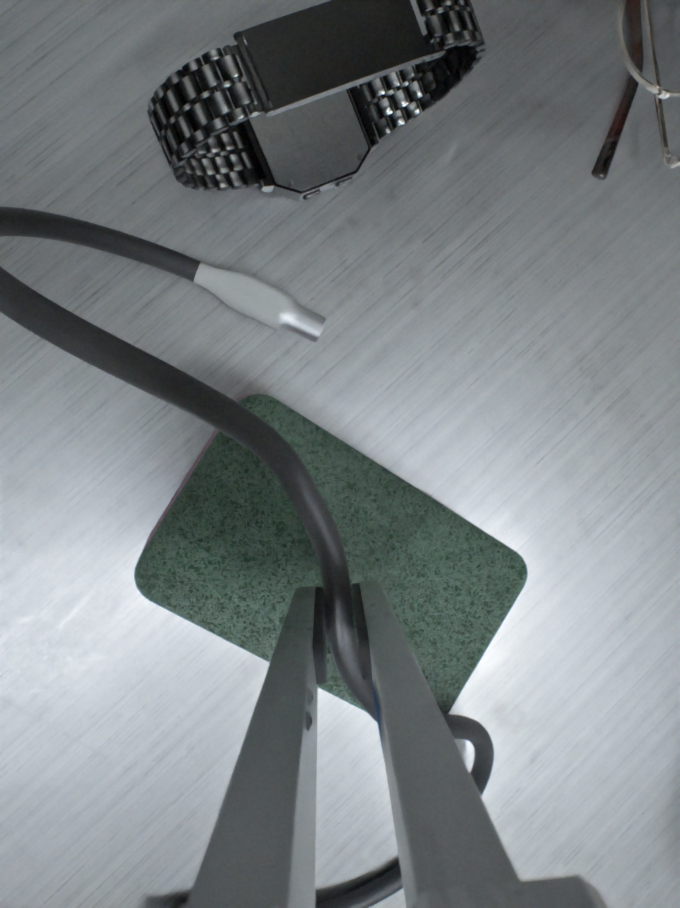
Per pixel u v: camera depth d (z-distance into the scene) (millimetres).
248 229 176
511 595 170
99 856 184
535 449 203
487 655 206
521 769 213
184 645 183
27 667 174
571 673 214
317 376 185
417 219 187
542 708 213
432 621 165
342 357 186
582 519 209
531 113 192
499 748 210
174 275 173
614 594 215
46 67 161
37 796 178
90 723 180
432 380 193
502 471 201
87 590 176
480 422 198
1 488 169
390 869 206
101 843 184
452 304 192
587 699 216
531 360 200
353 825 201
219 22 170
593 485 209
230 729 189
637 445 211
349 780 199
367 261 185
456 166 188
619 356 207
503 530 203
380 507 159
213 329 177
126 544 177
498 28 187
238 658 187
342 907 196
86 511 174
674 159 190
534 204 195
